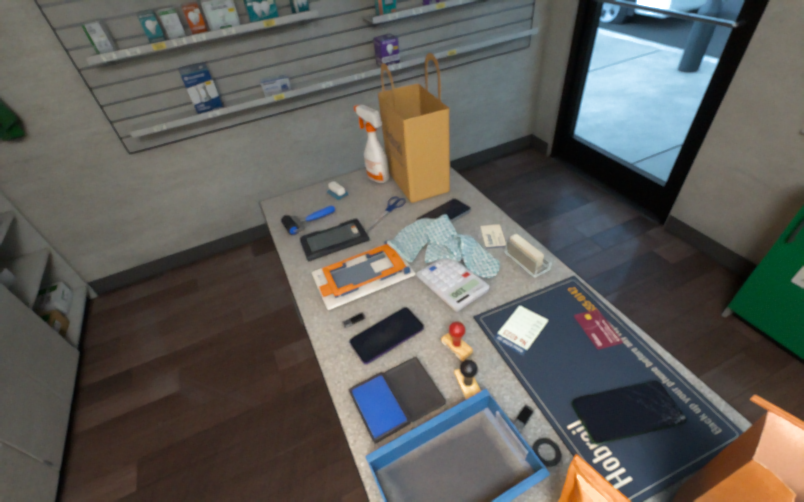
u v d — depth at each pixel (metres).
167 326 2.126
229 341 2.015
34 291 1.826
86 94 1.775
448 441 0.656
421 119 0.999
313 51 2.045
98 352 2.043
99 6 1.609
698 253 2.147
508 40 2.477
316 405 1.720
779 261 1.537
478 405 0.668
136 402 1.813
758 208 1.828
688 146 2.066
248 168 2.287
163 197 2.184
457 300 0.852
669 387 0.689
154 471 1.582
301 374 1.838
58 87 1.721
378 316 0.866
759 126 1.712
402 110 1.187
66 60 1.679
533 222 2.460
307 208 1.187
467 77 2.533
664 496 0.577
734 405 1.556
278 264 2.401
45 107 1.742
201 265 2.461
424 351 0.791
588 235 2.329
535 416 0.678
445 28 2.263
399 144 1.081
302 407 1.719
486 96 2.680
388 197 1.189
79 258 2.190
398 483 0.617
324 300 0.902
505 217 1.070
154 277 2.421
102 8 1.617
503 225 1.047
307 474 1.519
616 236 2.301
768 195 1.773
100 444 1.684
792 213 1.716
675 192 2.200
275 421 1.685
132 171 2.041
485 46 2.435
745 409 1.541
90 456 1.650
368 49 2.154
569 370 0.729
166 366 1.940
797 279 1.503
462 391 0.712
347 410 0.717
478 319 0.831
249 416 1.712
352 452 0.664
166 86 1.868
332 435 1.619
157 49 1.644
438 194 1.170
